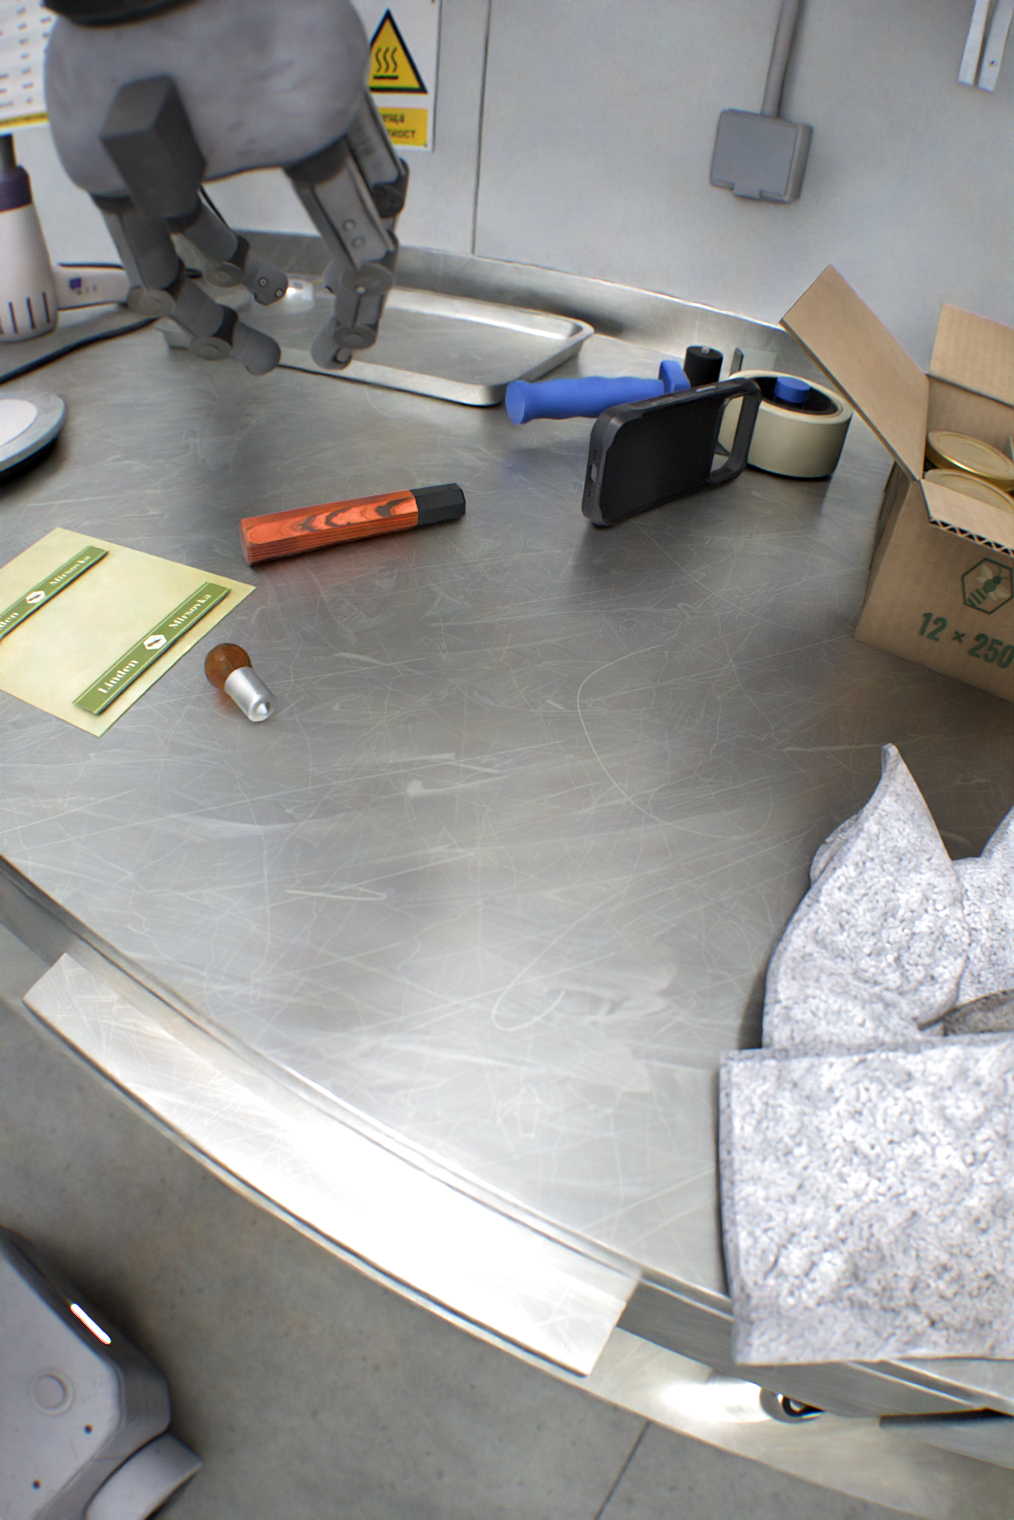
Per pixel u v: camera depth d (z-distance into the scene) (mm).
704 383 641
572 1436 776
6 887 344
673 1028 282
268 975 283
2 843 308
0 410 564
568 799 354
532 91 662
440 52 667
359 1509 688
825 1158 237
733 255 692
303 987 282
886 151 562
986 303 604
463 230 797
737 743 386
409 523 483
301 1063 261
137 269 220
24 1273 655
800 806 361
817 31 517
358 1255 282
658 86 611
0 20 812
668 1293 237
